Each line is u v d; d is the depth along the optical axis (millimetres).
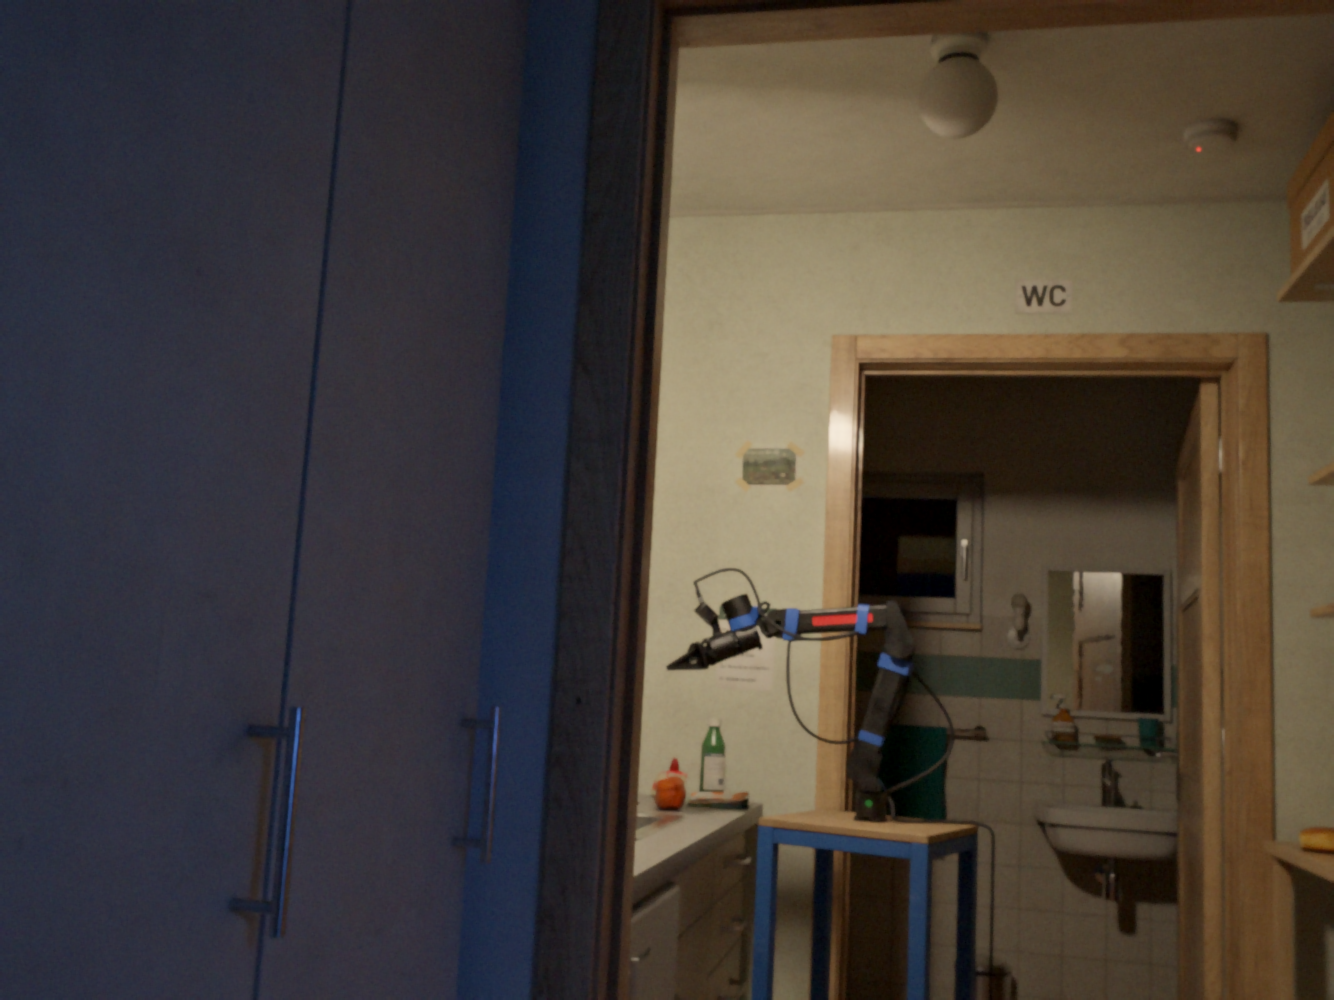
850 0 1599
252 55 955
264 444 985
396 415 1223
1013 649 4760
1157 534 4715
